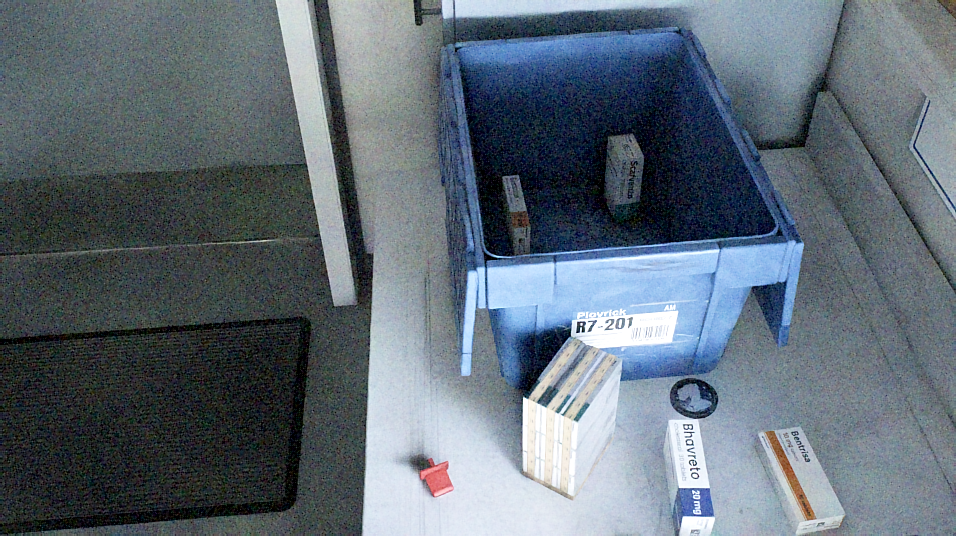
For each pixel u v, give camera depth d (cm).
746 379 99.4
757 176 90.4
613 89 115.3
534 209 120.8
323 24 193.7
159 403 214.3
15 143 229.4
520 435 94.9
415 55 201.1
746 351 102.3
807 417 95.5
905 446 92.5
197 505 193.9
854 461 91.4
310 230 253.2
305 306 236.9
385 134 214.4
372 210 229.3
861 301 107.4
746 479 90.2
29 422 211.3
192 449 204.5
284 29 184.2
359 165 219.9
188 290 242.5
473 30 117.6
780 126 130.3
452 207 97.2
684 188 110.3
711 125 101.2
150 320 234.9
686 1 116.5
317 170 207.8
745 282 86.0
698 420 95.6
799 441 90.7
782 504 87.5
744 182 92.4
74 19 208.3
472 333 87.6
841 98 121.2
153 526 191.3
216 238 253.2
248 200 245.1
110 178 237.9
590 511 88.2
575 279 83.7
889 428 94.2
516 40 111.1
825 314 106.1
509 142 118.5
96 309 238.4
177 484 197.9
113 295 242.0
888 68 107.8
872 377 99.1
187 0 206.7
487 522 87.6
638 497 89.1
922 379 98.7
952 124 46.6
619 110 117.1
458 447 94.0
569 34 111.8
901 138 105.6
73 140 229.7
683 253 82.8
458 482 91.0
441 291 110.7
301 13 182.2
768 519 87.0
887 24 52.9
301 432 207.6
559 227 118.0
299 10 181.7
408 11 194.1
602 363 85.7
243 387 217.0
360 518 191.2
